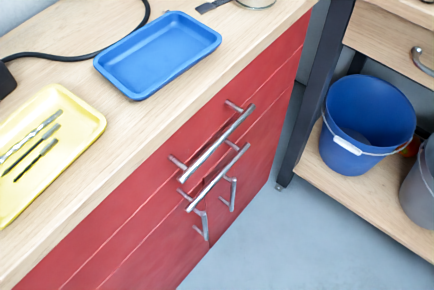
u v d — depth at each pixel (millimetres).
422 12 488
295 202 1247
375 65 1229
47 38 496
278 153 1367
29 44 490
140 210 493
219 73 440
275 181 1298
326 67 745
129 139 386
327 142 1057
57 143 380
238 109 509
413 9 495
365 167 1044
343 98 1116
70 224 346
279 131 927
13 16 516
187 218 697
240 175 849
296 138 1009
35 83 442
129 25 503
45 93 409
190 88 426
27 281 352
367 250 1133
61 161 367
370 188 1095
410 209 998
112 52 445
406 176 1114
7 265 305
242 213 1230
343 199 1077
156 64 447
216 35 450
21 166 364
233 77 472
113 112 408
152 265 687
